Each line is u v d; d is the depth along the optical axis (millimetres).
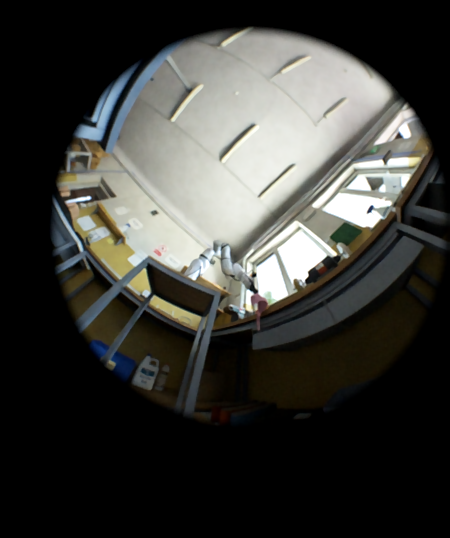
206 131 1861
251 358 740
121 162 1592
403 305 246
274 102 1562
